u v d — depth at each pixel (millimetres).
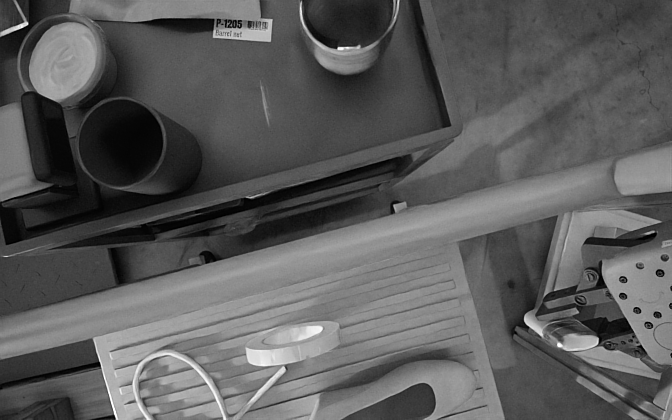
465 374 610
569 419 1358
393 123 491
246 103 491
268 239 1368
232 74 492
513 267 1366
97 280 1297
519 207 257
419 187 1371
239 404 647
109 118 420
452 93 461
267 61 492
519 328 1312
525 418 1358
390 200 1370
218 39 492
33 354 1293
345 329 646
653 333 326
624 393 796
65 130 364
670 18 1382
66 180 351
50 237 458
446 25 1380
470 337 649
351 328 646
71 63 453
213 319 649
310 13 442
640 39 1380
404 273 648
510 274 1366
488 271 1366
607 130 1375
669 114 1376
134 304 256
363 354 648
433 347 645
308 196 810
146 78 492
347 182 840
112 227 459
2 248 458
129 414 646
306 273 259
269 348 537
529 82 1377
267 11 493
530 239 1368
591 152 1373
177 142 417
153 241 809
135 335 648
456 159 1373
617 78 1378
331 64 417
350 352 645
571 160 1373
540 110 1376
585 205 265
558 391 1359
